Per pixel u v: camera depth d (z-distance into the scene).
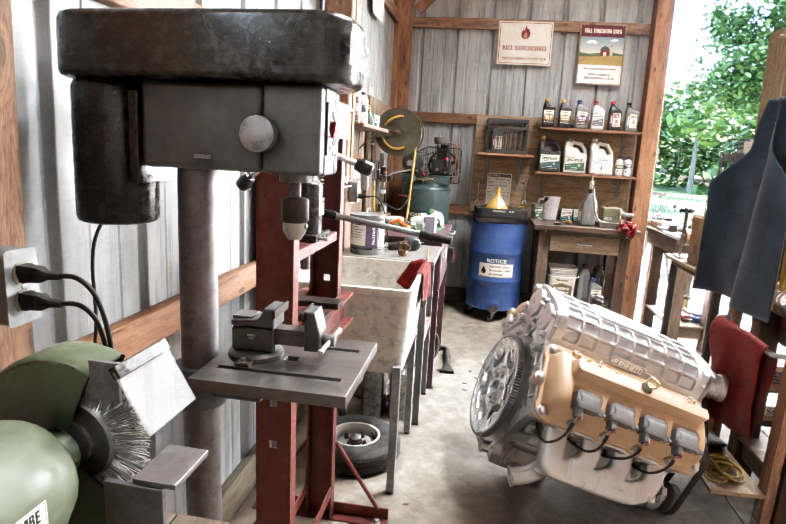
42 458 0.430
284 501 1.542
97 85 0.951
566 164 4.702
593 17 4.654
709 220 2.370
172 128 0.957
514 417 2.095
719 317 2.410
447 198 4.673
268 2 2.068
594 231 4.363
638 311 5.306
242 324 1.041
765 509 2.049
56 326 1.155
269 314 1.029
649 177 4.659
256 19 0.864
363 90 3.781
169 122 0.955
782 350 4.345
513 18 4.749
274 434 1.507
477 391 2.451
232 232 1.935
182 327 1.061
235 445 2.107
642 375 2.094
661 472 2.017
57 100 1.083
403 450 2.591
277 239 1.402
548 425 1.970
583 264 4.692
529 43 4.730
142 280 1.447
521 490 2.322
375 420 2.638
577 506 2.229
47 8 1.038
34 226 1.054
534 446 2.240
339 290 1.919
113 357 0.527
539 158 4.720
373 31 3.938
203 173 1.002
